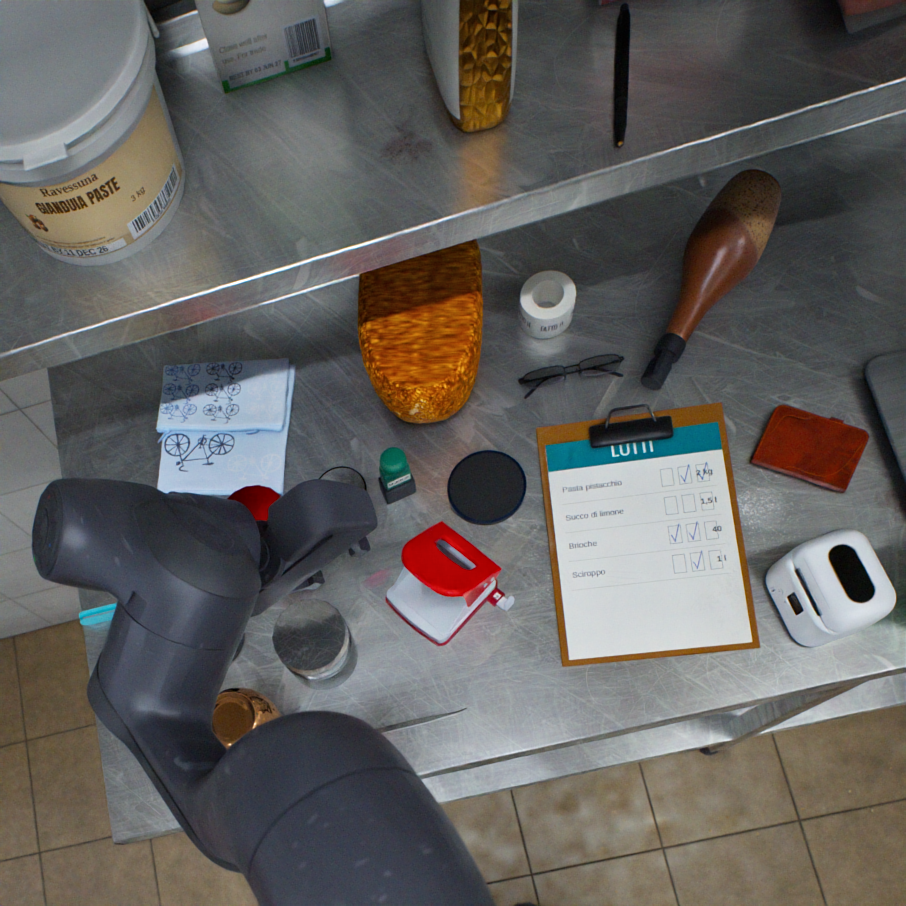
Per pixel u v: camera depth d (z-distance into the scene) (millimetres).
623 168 666
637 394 971
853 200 969
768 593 906
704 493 933
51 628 2056
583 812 1768
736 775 1730
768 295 966
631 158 662
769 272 970
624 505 945
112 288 723
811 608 850
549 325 977
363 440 1019
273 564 703
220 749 561
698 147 660
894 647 875
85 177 635
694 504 932
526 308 974
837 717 1513
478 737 931
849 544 837
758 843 1700
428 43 672
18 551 1652
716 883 1699
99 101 586
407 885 338
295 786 377
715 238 903
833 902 1657
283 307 1071
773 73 654
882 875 1651
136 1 597
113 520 546
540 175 673
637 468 950
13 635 2068
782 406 925
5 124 599
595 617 928
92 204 660
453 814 1812
